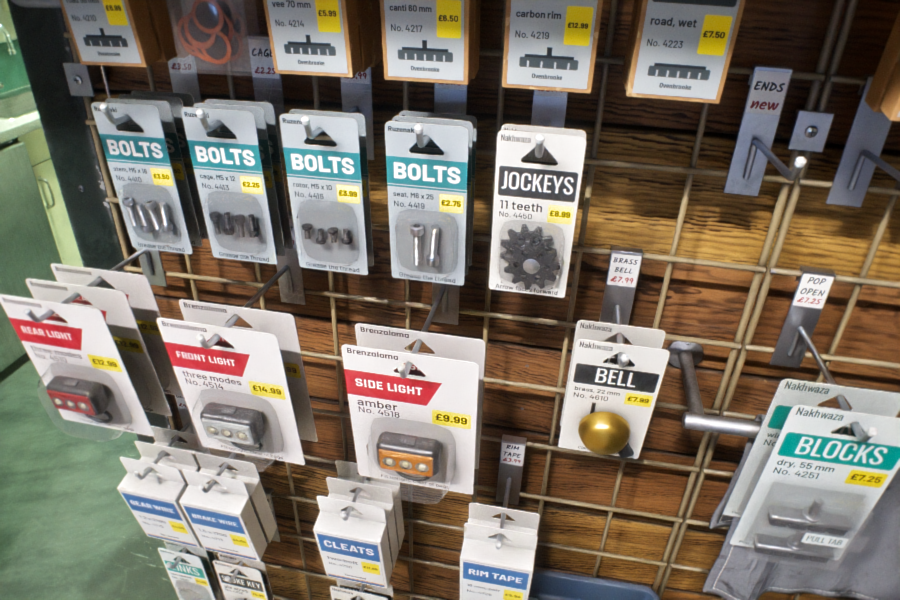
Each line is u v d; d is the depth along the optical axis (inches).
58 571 68.45
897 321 20.96
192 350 19.20
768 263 19.63
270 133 18.35
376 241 23.59
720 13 13.04
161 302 27.39
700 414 19.90
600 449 19.75
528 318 22.17
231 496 25.64
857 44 17.07
